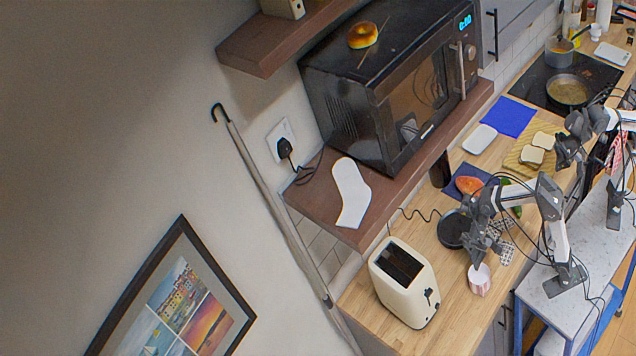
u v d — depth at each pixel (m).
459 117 1.267
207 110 0.825
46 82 0.434
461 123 1.280
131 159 0.684
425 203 1.826
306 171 1.187
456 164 1.926
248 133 0.969
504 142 1.988
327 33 1.063
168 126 0.743
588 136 1.453
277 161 1.092
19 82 0.380
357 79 0.935
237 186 1.004
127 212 0.719
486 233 1.751
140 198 0.741
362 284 1.653
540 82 2.198
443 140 1.229
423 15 1.065
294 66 1.013
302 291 1.424
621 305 2.560
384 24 1.048
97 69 0.529
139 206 0.745
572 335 1.632
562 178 1.885
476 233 1.540
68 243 0.595
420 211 1.807
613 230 1.847
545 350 2.193
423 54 1.016
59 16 0.407
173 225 0.849
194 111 0.793
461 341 1.546
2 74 0.341
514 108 2.098
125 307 0.771
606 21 2.412
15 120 0.398
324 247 1.436
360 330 1.670
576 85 2.175
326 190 1.148
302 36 0.775
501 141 1.992
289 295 1.368
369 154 1.123
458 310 1.599
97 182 0.622
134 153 0.686
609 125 1.442
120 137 0.639
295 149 1.148
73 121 0.521
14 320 0.504
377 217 1.098
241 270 1.127
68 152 0.533
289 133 1.089
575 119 1.397
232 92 0.870
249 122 0.957
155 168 0.752
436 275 1.666
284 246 1.262
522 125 2.035
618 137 2.279
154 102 0.686
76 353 0.681
